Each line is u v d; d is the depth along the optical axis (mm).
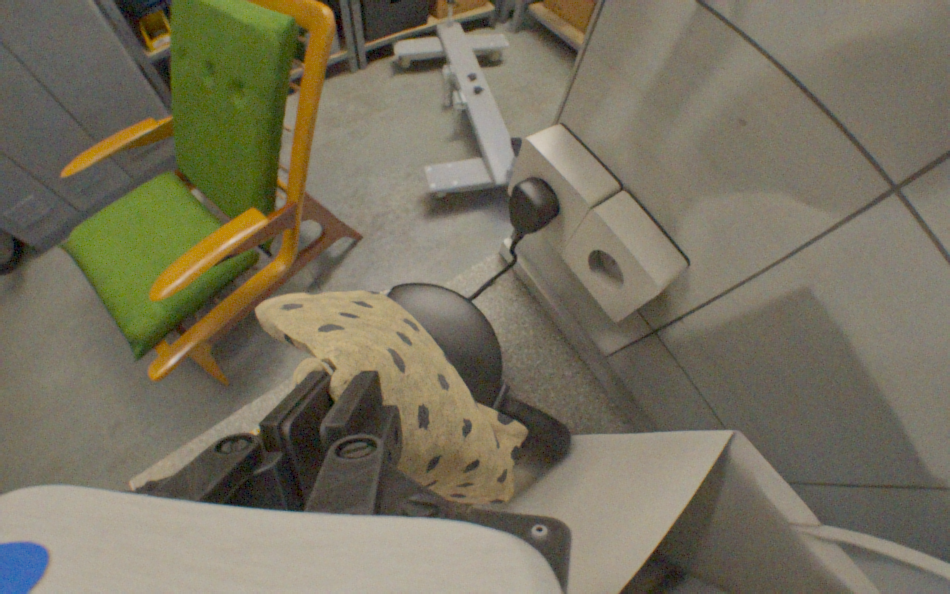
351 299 203
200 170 1006
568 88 281
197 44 758
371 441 80
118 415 1073
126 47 1006
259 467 75
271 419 83
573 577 135
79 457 987
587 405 474
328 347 127
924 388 147
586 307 447
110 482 982
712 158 212
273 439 81
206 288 929
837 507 235
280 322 156
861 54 113
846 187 148
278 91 748
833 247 169
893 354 159
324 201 1499
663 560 396
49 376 1064
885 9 96
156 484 61
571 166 291
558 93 1915
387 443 94
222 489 61
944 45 85
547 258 464
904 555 84
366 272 1407
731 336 272
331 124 1658
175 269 736
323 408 107
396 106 1741
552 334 504
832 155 147
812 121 148
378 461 71
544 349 495
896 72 105
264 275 1055
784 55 142
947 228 113
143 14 1177
